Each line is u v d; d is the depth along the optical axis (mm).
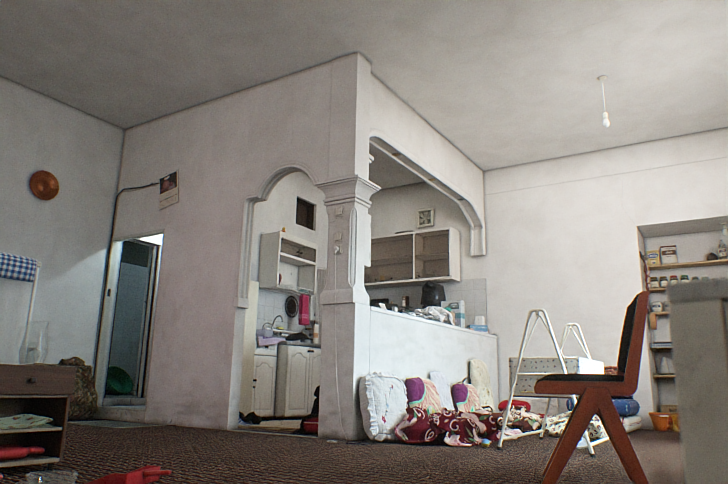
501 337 7227
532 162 7489
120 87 5794
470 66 5276
